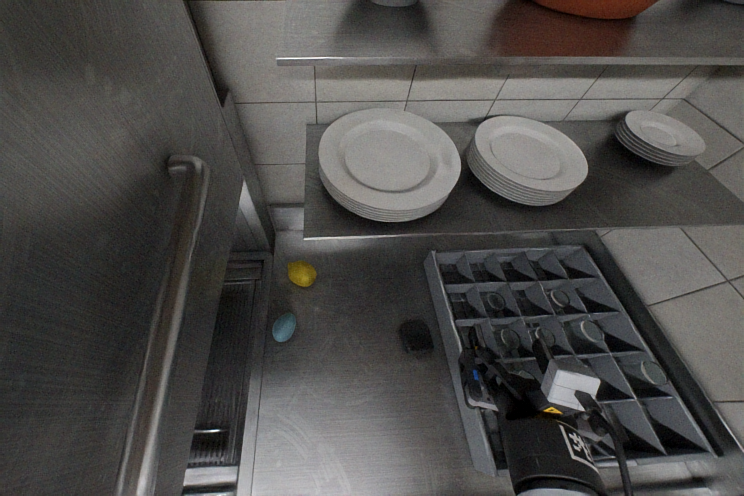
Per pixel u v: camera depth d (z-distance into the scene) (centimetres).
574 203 53.1
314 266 93.9
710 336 61.2
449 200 53.2
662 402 67.6
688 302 65.0
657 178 57.4
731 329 57.9
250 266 93.9
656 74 59.7
